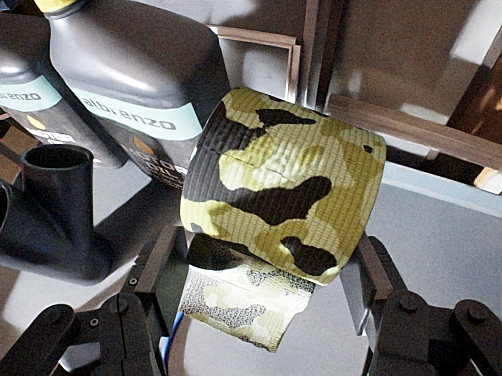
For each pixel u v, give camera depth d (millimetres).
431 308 73
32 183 191
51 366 57
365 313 81
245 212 79
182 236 110
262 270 108
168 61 144
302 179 75
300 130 80
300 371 229
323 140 79
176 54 146
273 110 84
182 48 148
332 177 75
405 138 527
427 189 283
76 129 249
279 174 76
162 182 296
